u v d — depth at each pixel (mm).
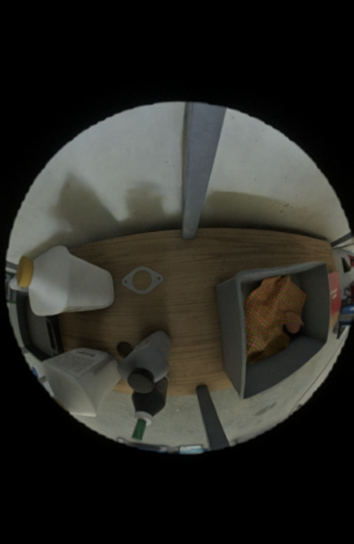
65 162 111
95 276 289
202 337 372
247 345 312
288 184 234
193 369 354
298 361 227
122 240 416
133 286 391
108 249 411
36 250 402
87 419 353
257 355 354
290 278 404
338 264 630
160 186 298
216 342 370
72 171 151
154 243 416
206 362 359
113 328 370
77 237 455
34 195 123
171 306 386
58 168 112
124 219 424
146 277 398
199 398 277
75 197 242
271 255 420
